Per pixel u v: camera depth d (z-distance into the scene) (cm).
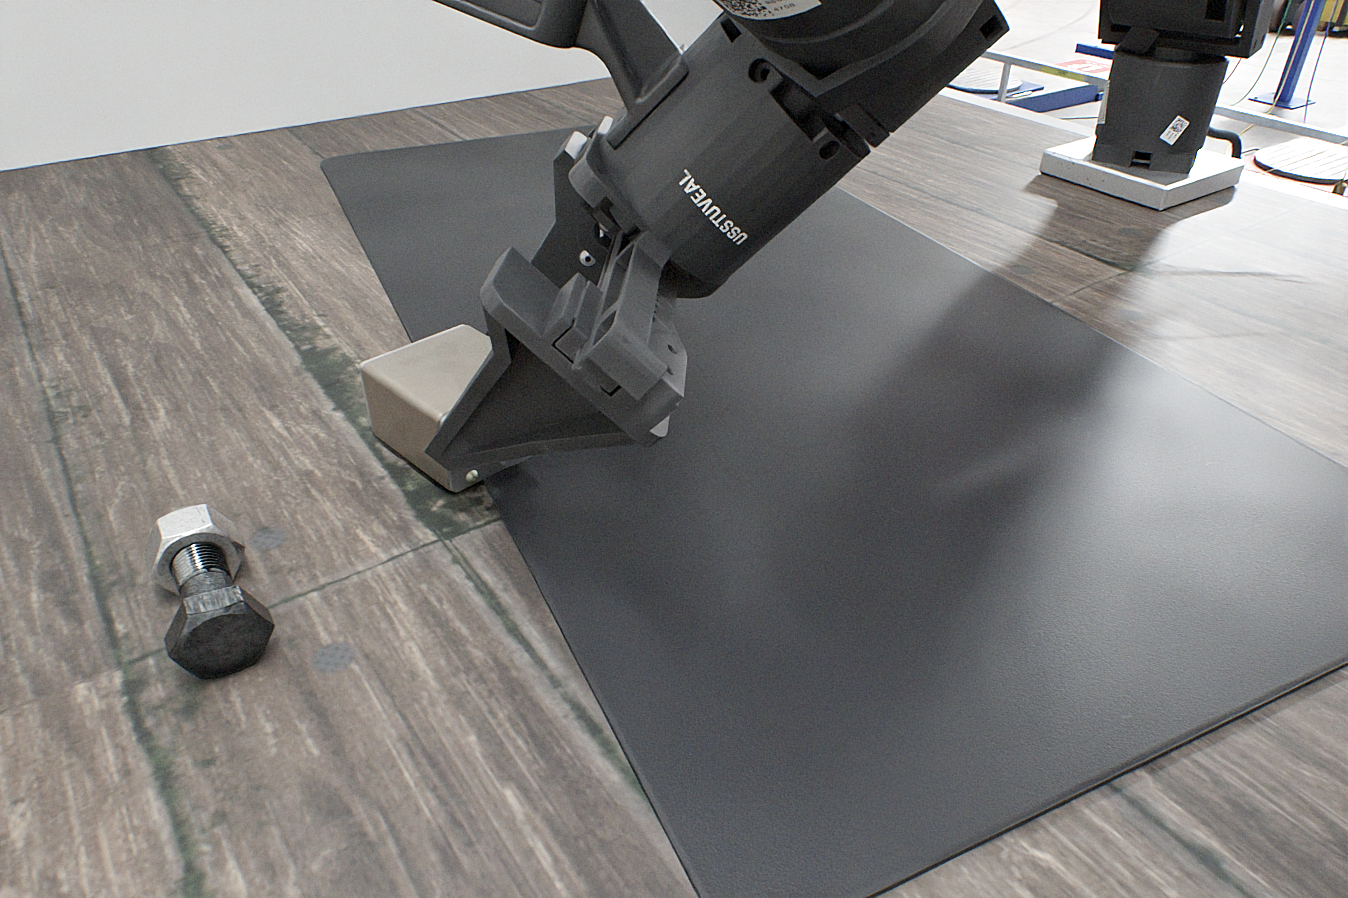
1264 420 35.8
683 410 35.7
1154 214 53.7
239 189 55.6
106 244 48.7
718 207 26.5
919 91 25.3
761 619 26.6
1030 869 20.7
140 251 48.0
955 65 25.1
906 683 24.7
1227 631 26.4
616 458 33.0
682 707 24.0
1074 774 22.5
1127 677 25.0
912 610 27.0
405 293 43.8
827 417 35.4
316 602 27.3
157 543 26.4
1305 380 38.4
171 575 26.6
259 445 33.8
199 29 60.3
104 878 20.3
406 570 28.4
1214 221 52.9
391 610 27.0
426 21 68.1
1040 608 27.1
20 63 55.9
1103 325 42.2
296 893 20.0
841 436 34.3
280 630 26.3
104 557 28.8
